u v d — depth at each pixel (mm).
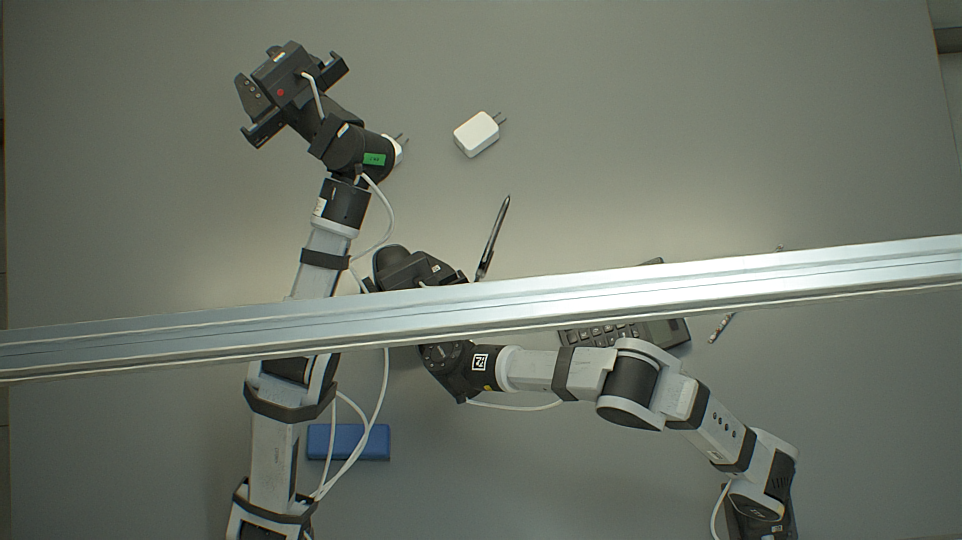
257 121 2545
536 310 1910
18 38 3076
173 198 2982
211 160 3003
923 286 1945
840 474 2832
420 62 3061
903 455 2842
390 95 3041
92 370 1915
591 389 2500
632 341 2510
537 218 2970
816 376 2883
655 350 2512
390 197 2982
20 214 2973
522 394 2874
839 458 2840
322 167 2999
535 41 3073
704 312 1943
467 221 2968
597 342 2886
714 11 3091
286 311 1909
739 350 2897
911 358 2893
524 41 3073
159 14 3090
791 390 2876
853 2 3097
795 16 3088
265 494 2595
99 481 2829
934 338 2904
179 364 1921
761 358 2893
